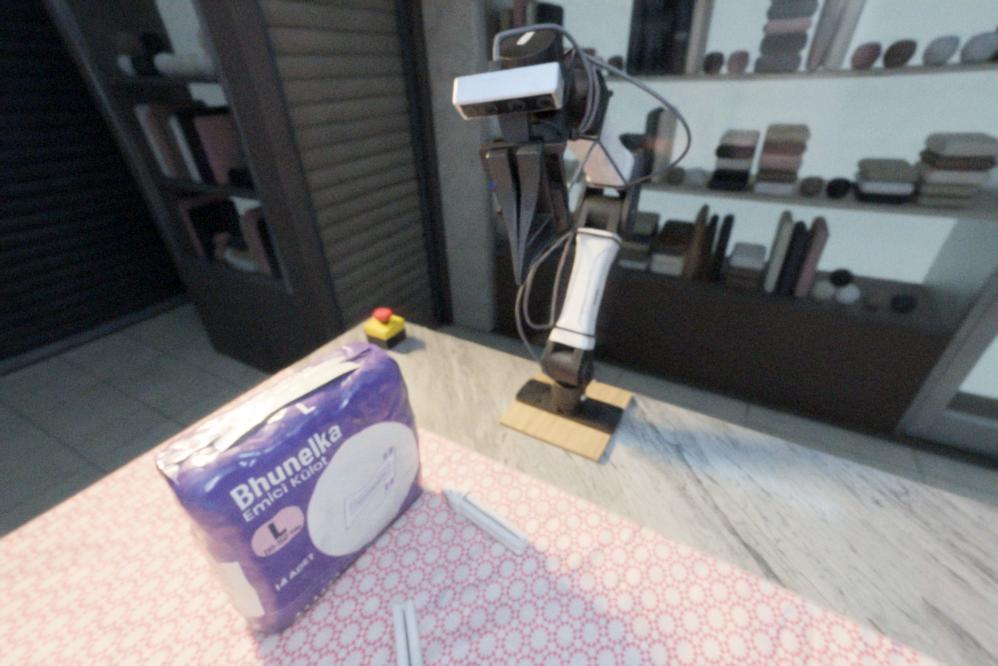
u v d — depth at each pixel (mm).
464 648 498
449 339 1062
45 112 2334
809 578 556
